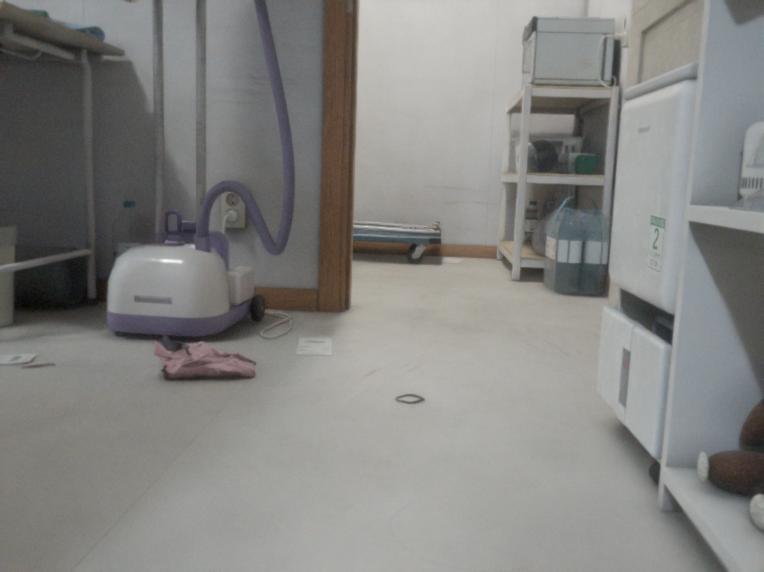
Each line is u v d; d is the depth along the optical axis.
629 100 1.164
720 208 0.780
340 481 0.988
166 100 2.150
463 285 2.845
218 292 1.765
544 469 1.053
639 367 1.040
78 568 0.752
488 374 1.557
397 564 0.781
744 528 0.760
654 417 0.971
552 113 3.669
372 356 1.677
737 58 0.847
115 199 2.203
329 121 2.115
